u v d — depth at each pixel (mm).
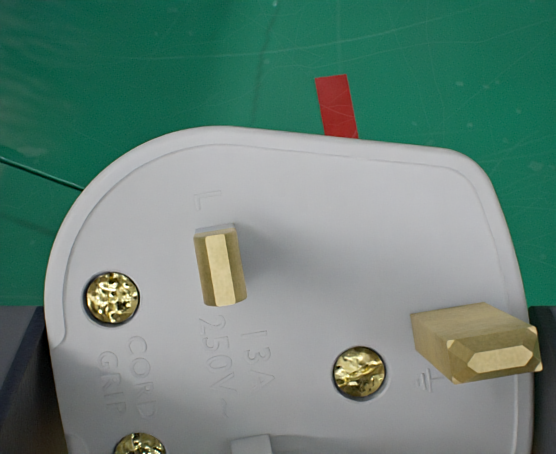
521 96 361
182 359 132
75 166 351
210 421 132
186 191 131
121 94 358
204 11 367
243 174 131
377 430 133
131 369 131
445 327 120
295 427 132
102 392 131
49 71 360
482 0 370
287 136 131
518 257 346
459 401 133
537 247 347
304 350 132
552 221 350
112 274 133
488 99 361
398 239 132
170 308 131
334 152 131
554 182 353
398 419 133
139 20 366
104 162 352
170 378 132
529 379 133
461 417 133
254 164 131
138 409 131
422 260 132
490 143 356
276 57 363
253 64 362
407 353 133
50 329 130
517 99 361
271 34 365
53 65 361
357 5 369
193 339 131
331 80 360
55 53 362
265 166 131
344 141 131
